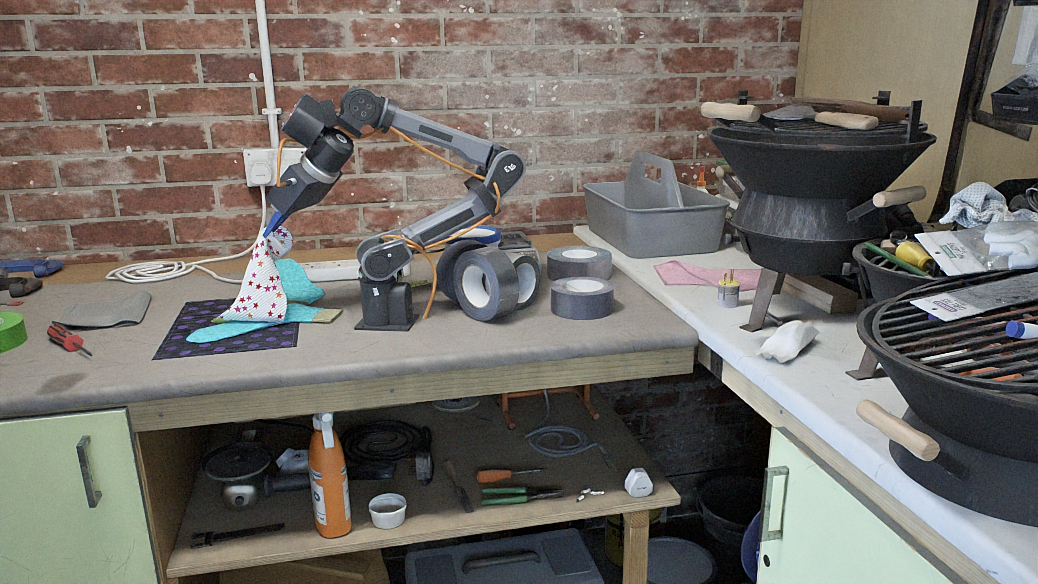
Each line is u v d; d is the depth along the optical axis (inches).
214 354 51.44
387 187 77.76
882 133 45.62
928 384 31.05
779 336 48.65
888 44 69.36
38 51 67.68
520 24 75.92
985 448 31.80
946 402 31.08
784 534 45.72
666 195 71.75
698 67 81.20
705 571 76.30
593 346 52.91
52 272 70.70
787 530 45.35
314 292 62.91
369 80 74.45
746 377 50.34
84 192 71.76
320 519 54.63
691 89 81.73
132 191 72.66
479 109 77.58
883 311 37.76
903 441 32.23
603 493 59.87
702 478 97.14
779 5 81.15
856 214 48.21
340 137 51.92
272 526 56.27
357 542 54.55
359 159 76.39
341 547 54.33
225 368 49.19
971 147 61.11
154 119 71.32
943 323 35.62
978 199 44.94
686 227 70.15
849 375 45.43
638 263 68.90
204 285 66.28
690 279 63.40
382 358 50.48
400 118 52.10
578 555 66.41
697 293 60.56
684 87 81.49
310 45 72.27
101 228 73.00
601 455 65.65
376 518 55.76
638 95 80.65
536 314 58.31
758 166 48.94
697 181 82.22
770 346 48.61
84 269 71.54
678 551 79.33
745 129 48.56
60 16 67.27
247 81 72.01
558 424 71.05
